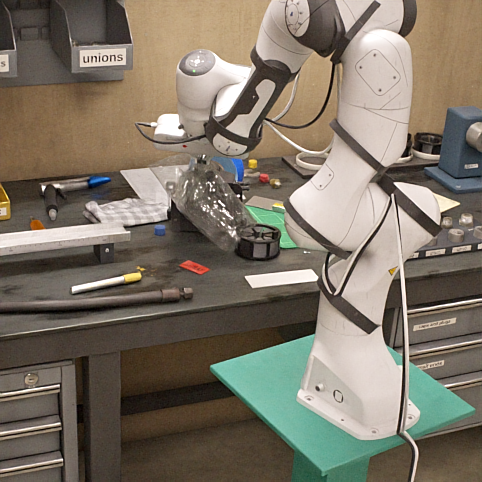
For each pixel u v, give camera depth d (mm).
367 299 1540
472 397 2318
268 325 1941
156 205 2242
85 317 1784
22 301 1780
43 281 1900
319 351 1606
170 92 2432
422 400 1655
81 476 2722
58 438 1959
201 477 2752
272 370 1715
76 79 2318
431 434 2321
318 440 1537
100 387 1860
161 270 1972
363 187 1454
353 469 1718
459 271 2058
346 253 1512
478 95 2801
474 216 2325
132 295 1824
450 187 2462
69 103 2343
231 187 2096
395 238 1498
